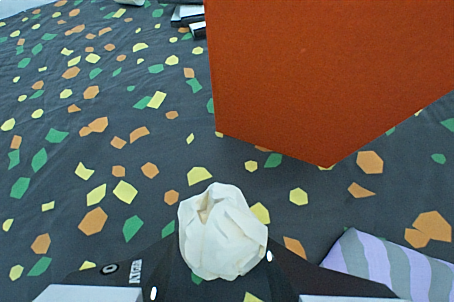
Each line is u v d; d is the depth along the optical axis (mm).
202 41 311
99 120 263
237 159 213
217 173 209
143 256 89
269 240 108
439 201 172
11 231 208
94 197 214
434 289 137
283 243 172
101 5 404
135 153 232
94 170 229
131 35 343
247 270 97
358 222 172
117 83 291
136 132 246
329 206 181
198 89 266
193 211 113
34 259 192
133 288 65
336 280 69
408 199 175
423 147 194
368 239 147
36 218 211
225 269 96
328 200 183
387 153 196
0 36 398
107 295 62
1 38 394
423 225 165
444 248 157
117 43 337
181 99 262
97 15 388
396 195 178
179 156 223
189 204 120
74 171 232
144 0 385
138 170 222
